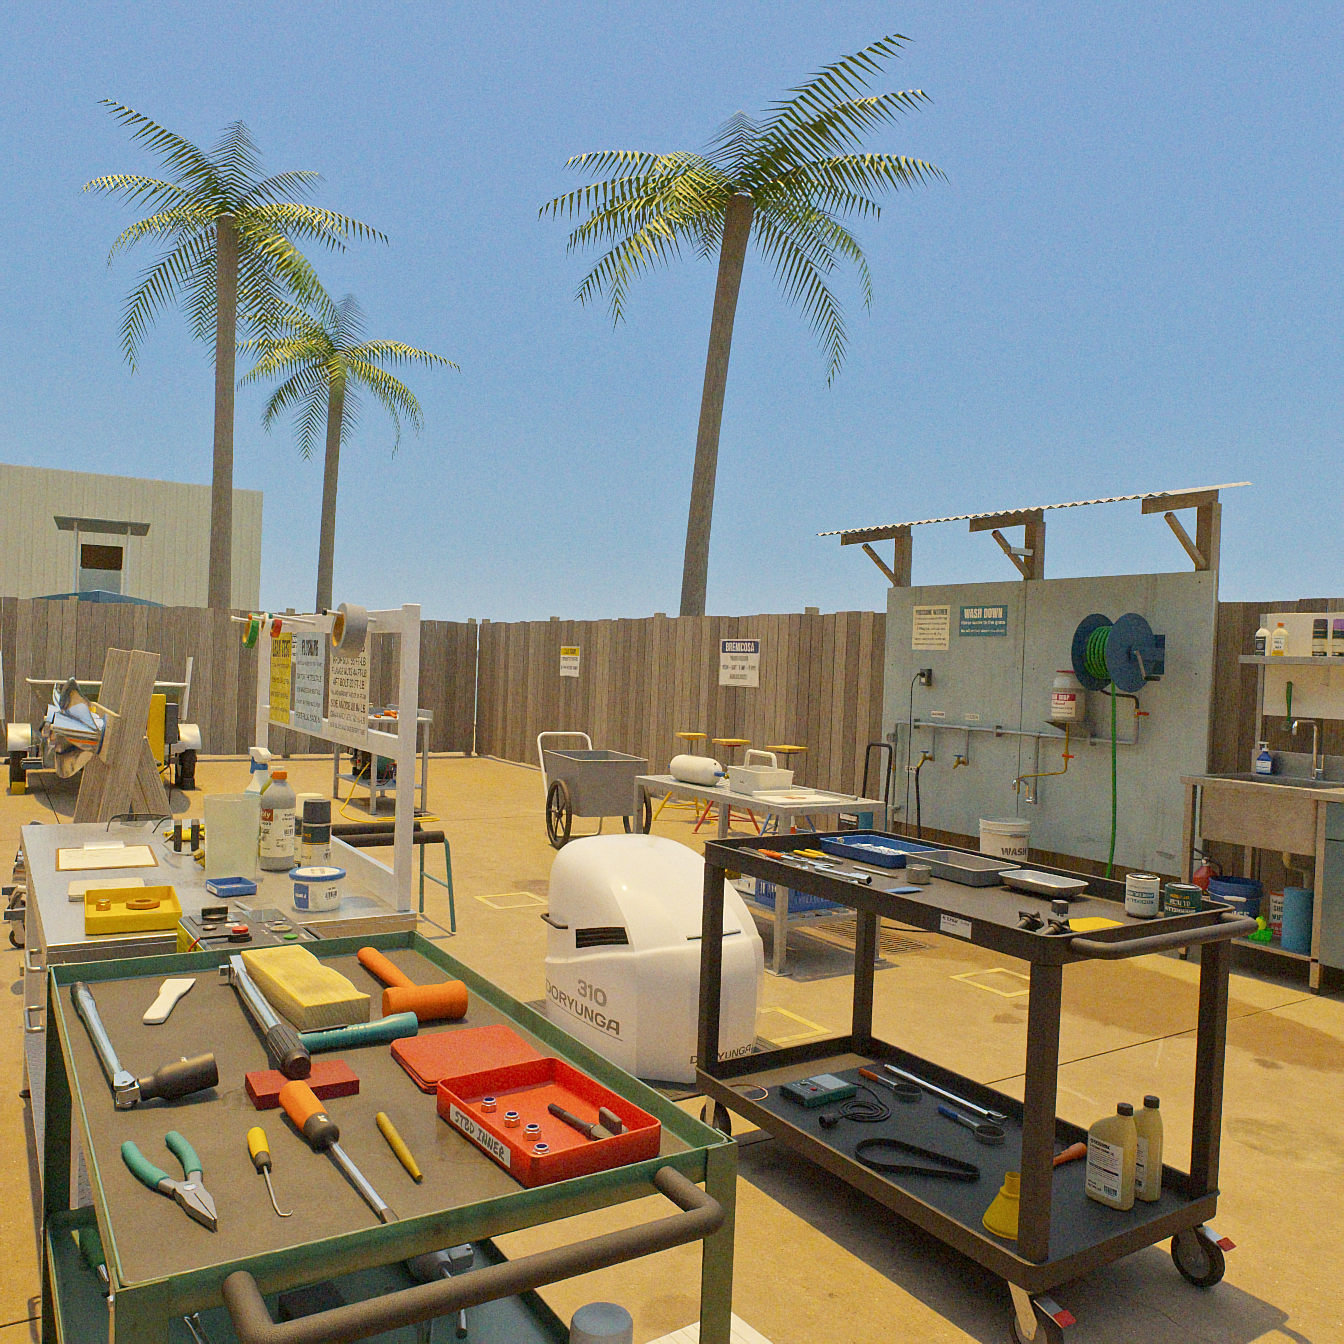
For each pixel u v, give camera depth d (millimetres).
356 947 1791
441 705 14651
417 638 2366
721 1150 1060
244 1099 1196
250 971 1606
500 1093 1227
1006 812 6923
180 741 9742
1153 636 5996
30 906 3212
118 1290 778
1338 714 5320
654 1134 1087
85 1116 1065
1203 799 5297
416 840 5255
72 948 2005
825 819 8778
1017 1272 2139
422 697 14507
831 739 8746
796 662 9139
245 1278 812
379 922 2314
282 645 3305
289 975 1533
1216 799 5240
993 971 5014
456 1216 919
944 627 7406
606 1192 996
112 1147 1066
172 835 2963
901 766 7717
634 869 3796
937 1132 2843
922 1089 3135
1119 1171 2444
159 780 3956
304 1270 852
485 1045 1350
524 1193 952
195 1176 994
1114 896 2704
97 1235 1522
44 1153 1531
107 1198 967
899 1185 2540
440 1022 1476
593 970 3698
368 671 2575
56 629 12202
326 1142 1070
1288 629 5538
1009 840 6420
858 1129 2846
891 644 7833
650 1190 1022
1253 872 5631
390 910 2365
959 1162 2640
